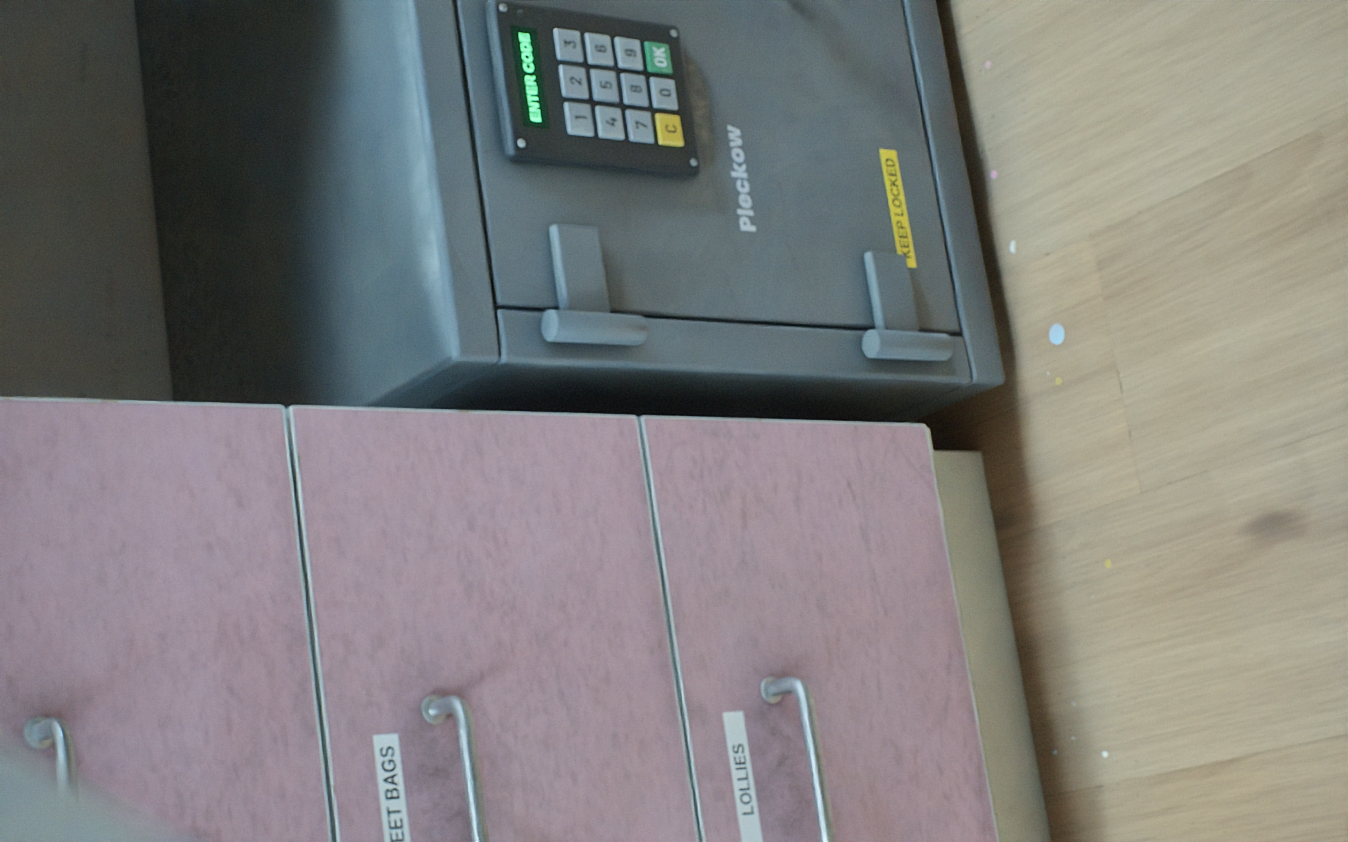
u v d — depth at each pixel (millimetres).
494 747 1368
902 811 1536
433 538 1383
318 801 1293
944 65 1768
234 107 1691
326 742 1307
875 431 1615
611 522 1462
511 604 1402
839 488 1581
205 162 1728
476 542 1400
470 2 1519
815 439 1581
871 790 1526
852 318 1642
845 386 1652
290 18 1623
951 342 1661
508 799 1364
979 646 1714
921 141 1732
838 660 1539
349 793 1305
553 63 1530
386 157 1510
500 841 1353
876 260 1658
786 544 1540
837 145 1680
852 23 1723
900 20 1755
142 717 1246
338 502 1352
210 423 1318
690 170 1576
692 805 1439
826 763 1510
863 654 1553
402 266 1490
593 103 1540
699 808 1442
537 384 1524
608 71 1552
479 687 1373
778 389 1632
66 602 1239
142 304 1782
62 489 1255
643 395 1593
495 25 1512
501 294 1469
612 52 1562
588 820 1392
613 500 1468
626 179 1555
